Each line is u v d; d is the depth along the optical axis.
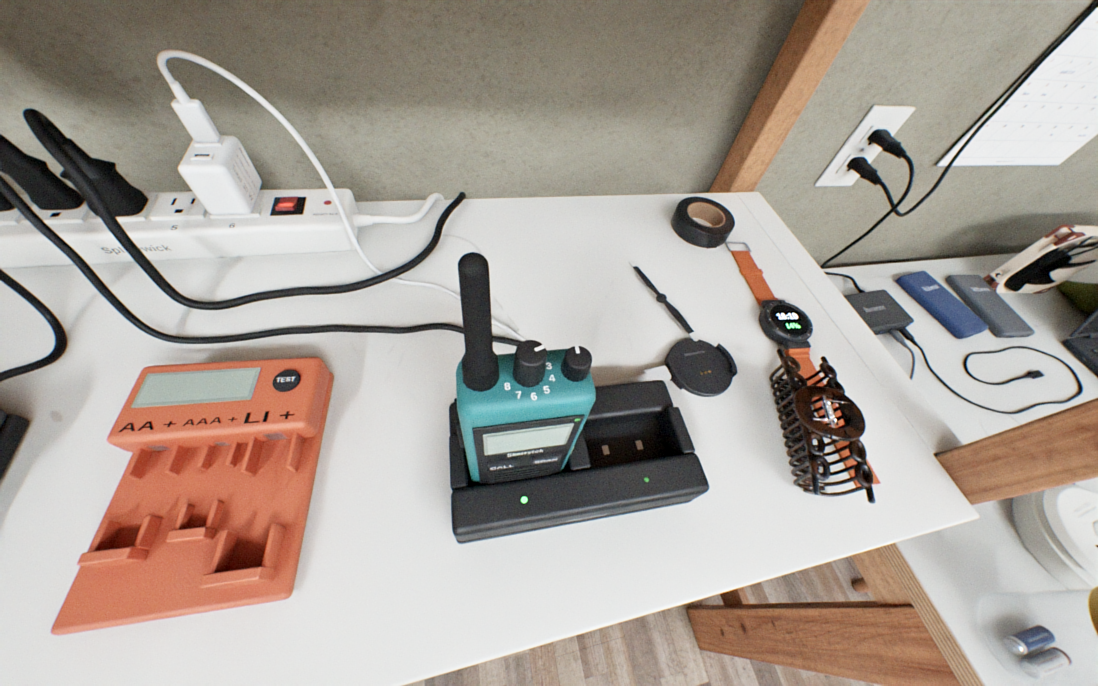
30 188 0.271
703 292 0.373
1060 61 0.497
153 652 0.185
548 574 0.224
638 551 0.237
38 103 0.322
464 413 0.145
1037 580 0.441
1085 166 0.700
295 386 0.236
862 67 0.453
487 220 0.393
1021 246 0.895
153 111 0.343
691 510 0.255
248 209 0.302
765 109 0.424
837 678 0.978
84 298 0.286
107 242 0.287
